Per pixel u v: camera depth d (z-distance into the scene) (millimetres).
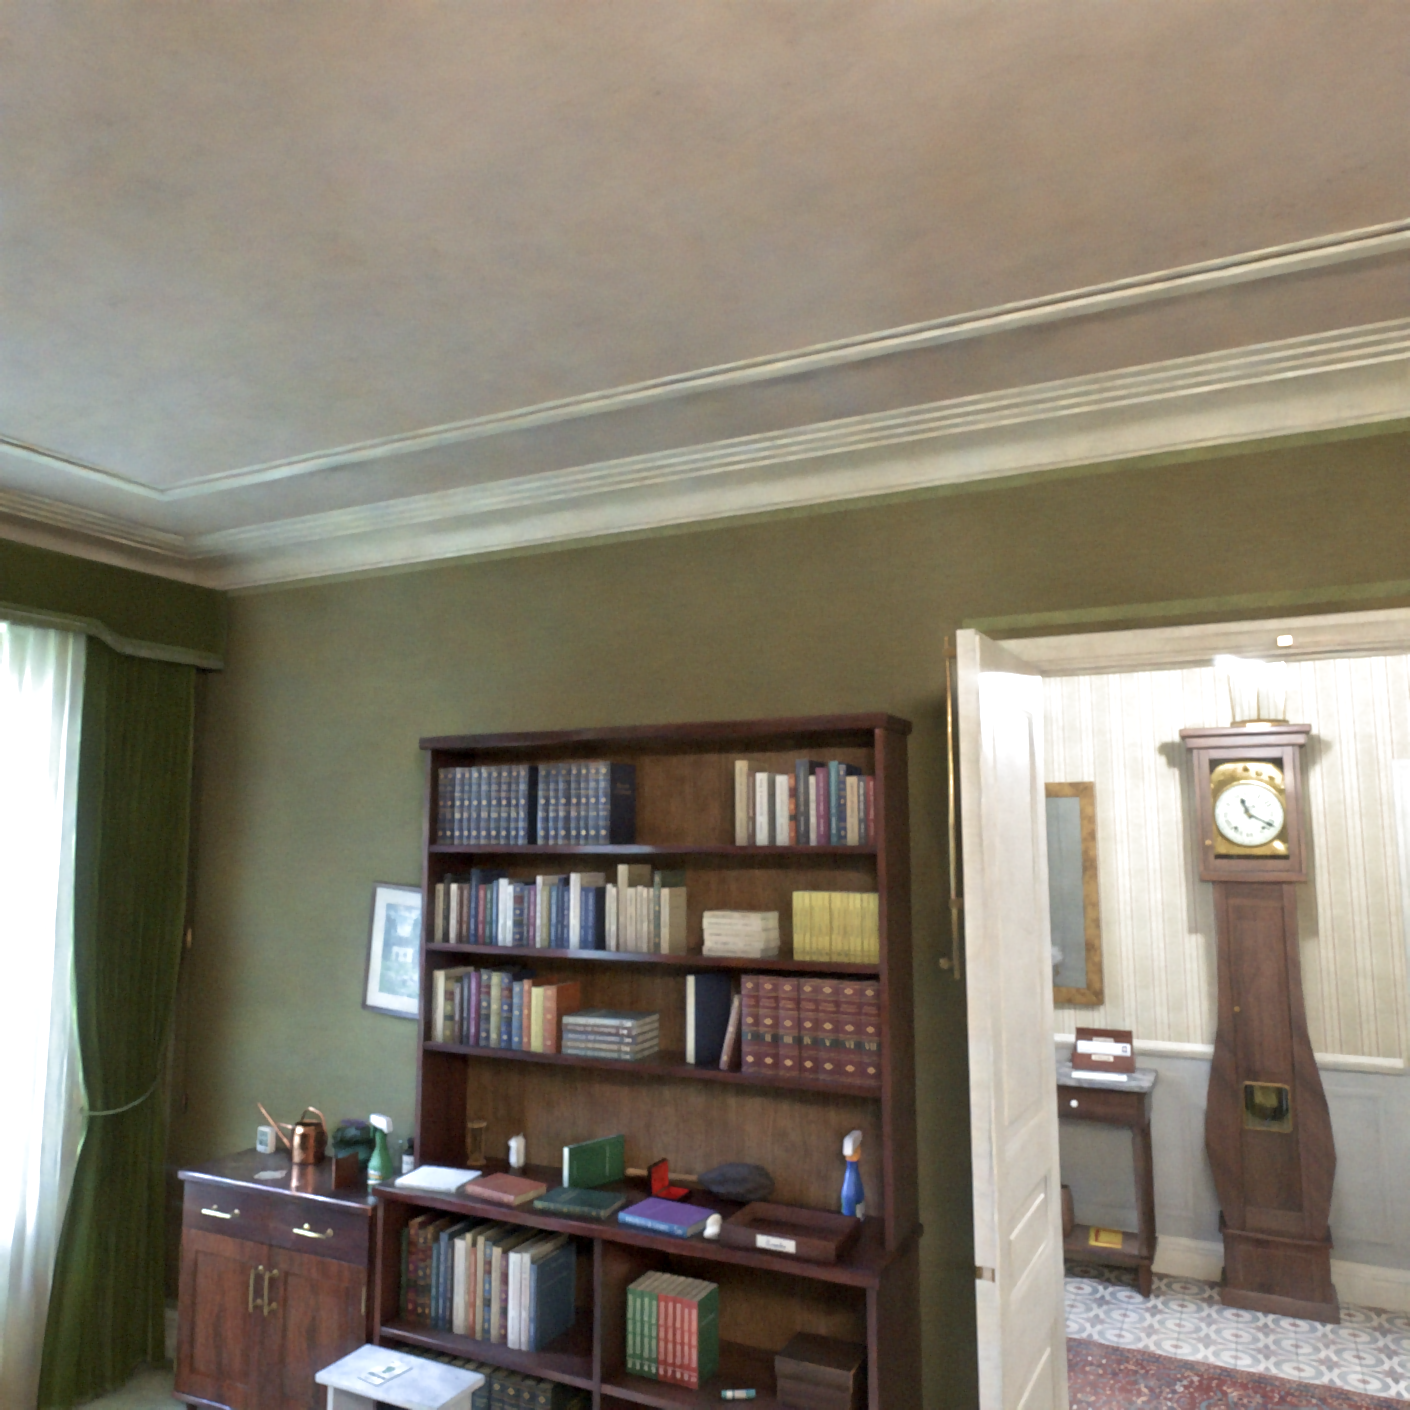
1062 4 1463
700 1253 2705
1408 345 2411
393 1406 3156
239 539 3978
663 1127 3212
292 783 4065
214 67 1580
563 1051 3160
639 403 2756
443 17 1485
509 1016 3266
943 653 2379
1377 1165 4483
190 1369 3506
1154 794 5010
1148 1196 4816
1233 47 1543
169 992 4029
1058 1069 4871
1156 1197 4830
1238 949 4548
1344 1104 4557
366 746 3923
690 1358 2798
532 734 3277
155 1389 3771
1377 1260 4449
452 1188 3108
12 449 3072
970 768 2288
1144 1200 4550
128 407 2817
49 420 2903
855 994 2792
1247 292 2234
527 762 3568
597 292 2230
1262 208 1937
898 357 2532
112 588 3837
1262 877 4527
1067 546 2905
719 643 3336
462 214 1951
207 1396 3455
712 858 3236
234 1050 4050
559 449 3124
